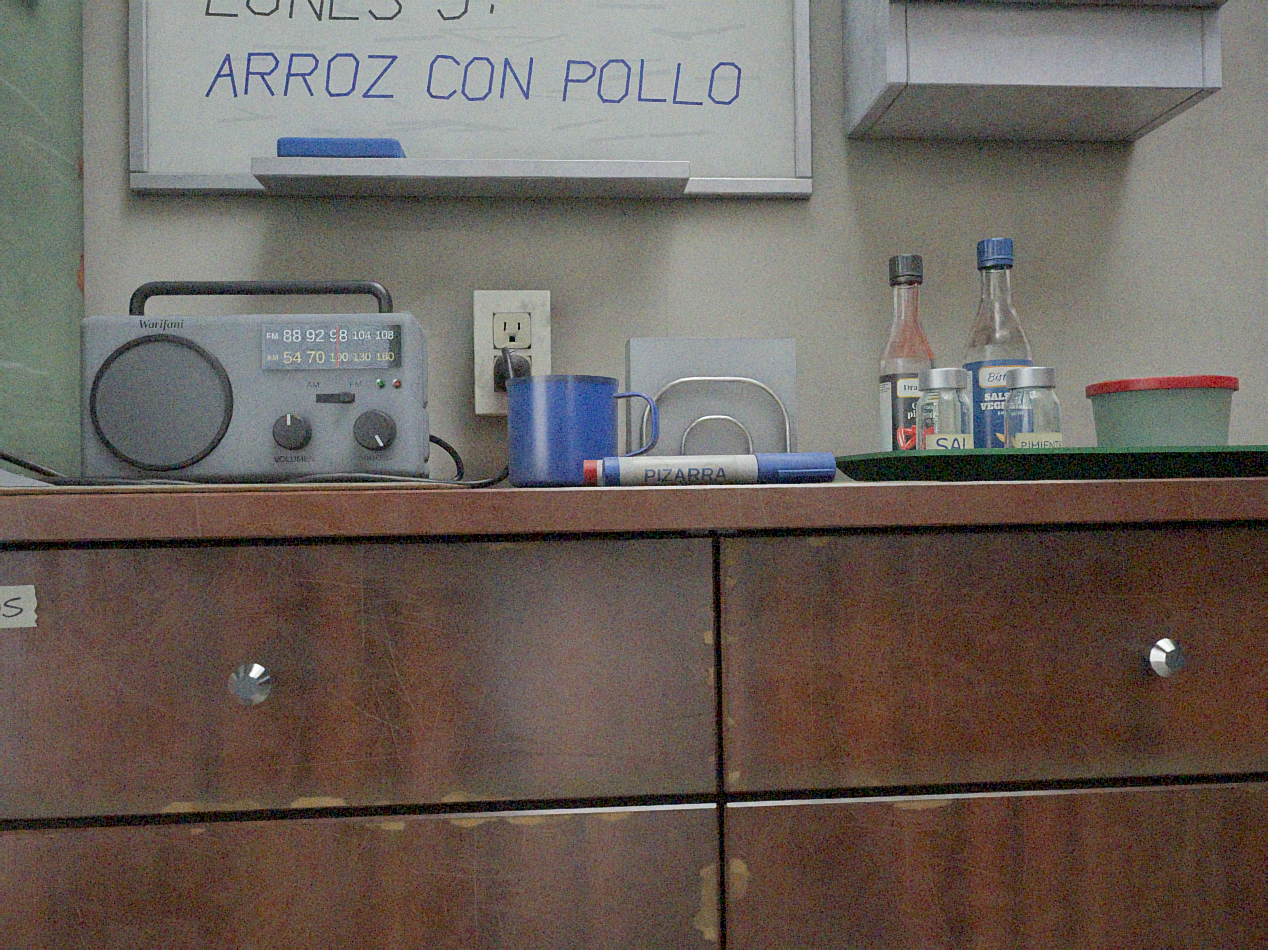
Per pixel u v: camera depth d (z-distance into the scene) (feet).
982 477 2.220
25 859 1.702
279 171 2.798
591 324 3.099
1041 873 1.834
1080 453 2.165
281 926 1.731
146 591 1.725
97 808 1.712
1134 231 3.235
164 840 1.719
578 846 1.772
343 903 1.740
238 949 1.725
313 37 3.015
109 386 2.482
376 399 2.537
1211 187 3.258
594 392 2.314
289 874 1.734
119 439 2.480
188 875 1.721
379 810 1.785
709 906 1.786
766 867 1.796
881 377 2.695
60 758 1.709
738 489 1.738
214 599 1.733
